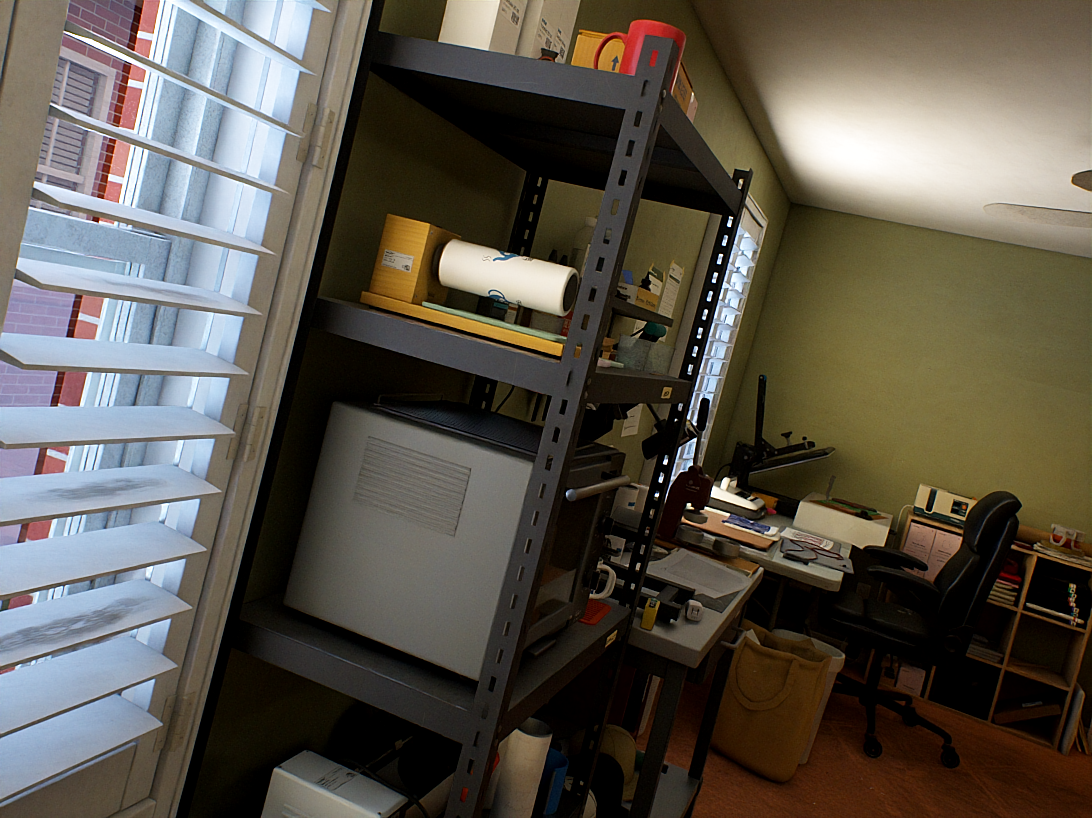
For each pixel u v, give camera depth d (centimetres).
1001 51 275.0
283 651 143.6
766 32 304.0
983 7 249.5
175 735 138.7
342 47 133.3
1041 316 540.2
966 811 396.8
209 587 138.1
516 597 139.8
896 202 509.0
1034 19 249.9
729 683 383.6
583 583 175.6
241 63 136.5
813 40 300.9
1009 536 423.4
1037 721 535.5
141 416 121.1
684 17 293.2
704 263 394.1
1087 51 262.2
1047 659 537.2
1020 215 349.2
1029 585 526.6
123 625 121.2
